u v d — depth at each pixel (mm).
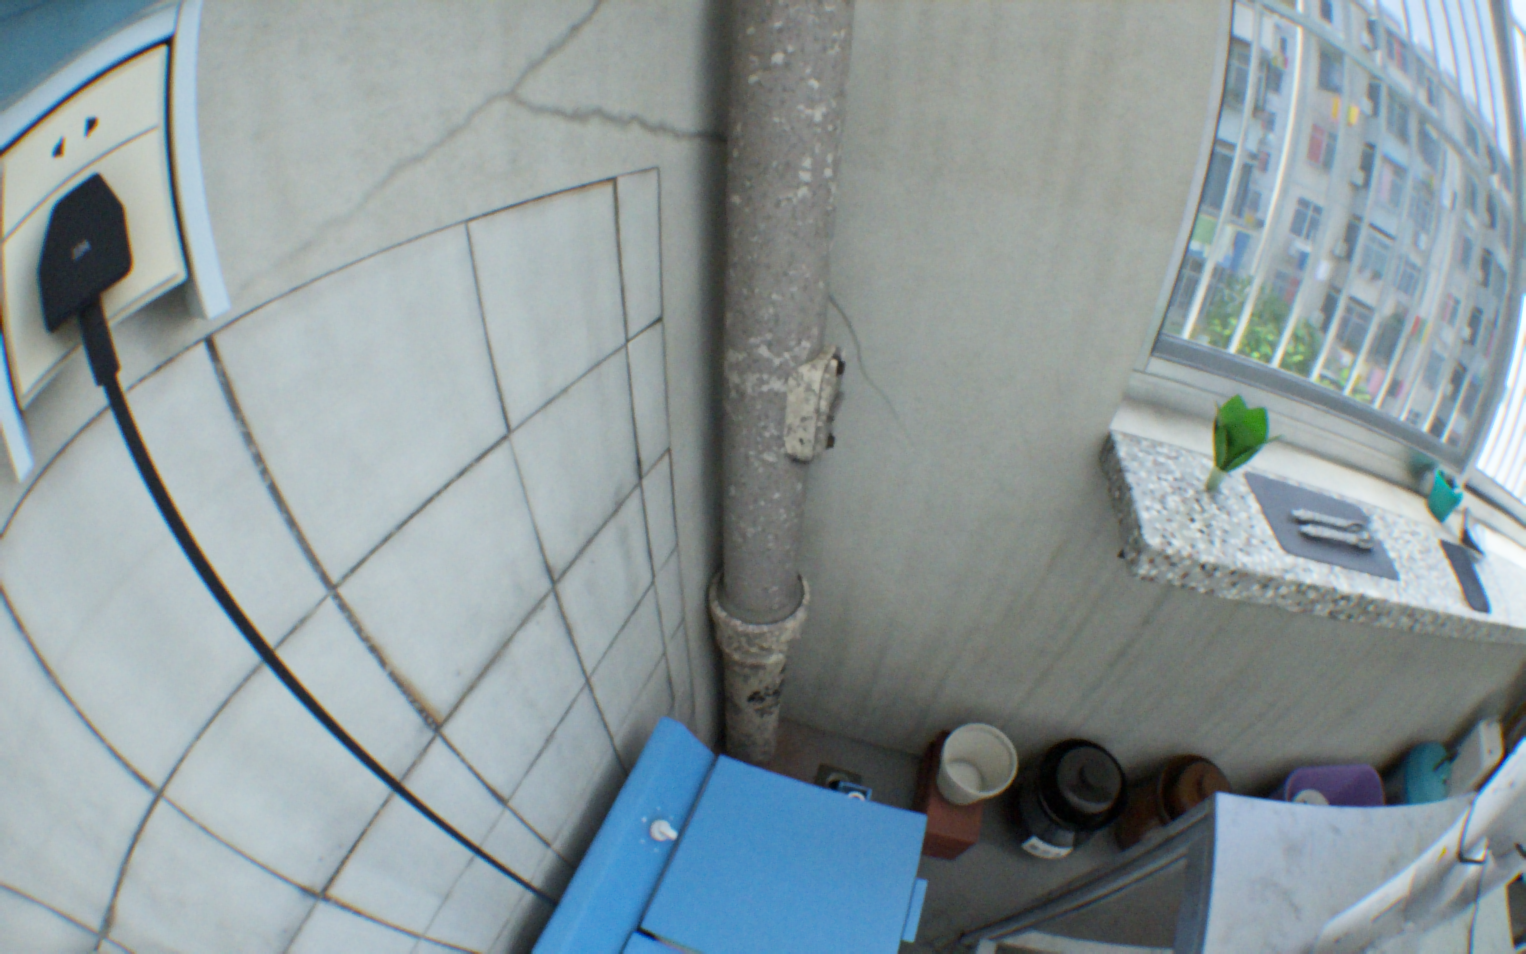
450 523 297
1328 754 762
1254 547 439
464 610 321
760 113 420
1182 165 433
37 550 55
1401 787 551
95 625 85
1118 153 455
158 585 122
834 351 598
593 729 542
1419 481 522
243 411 160
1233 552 434
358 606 235
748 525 688
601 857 472
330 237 182
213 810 129
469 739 337
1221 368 616
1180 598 705
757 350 548
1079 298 551
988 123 487
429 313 250
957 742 965
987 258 566
